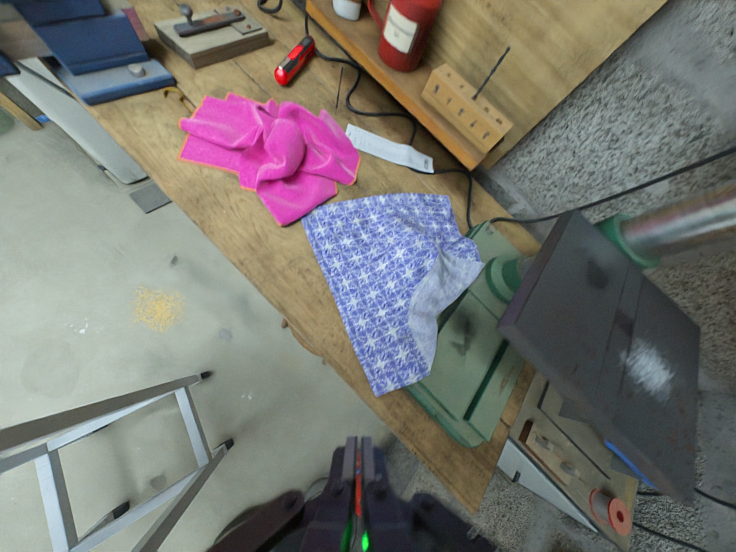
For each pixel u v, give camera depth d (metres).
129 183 1.098
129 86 0.306
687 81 0.254
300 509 0.078
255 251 0.294
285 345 1.061
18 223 0.927
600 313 0.161
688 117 0.269
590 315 0.158
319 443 0.974
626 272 0.188
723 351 0.390
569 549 0.424
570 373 0.136
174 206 1.122
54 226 0.958
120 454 0.799
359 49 0.328
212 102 0.342
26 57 0.262
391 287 0.313
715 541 0.329
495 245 0.379
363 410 1.065
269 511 0.077
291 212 0.310
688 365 0.171
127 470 0.791
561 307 0.152
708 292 0.355
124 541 0.738
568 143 0.354
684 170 0.275
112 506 0.755
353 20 0.347
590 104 0.313
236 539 0.067
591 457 0.383
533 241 0.459
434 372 0.276
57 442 0.633
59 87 0.651
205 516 0.808
